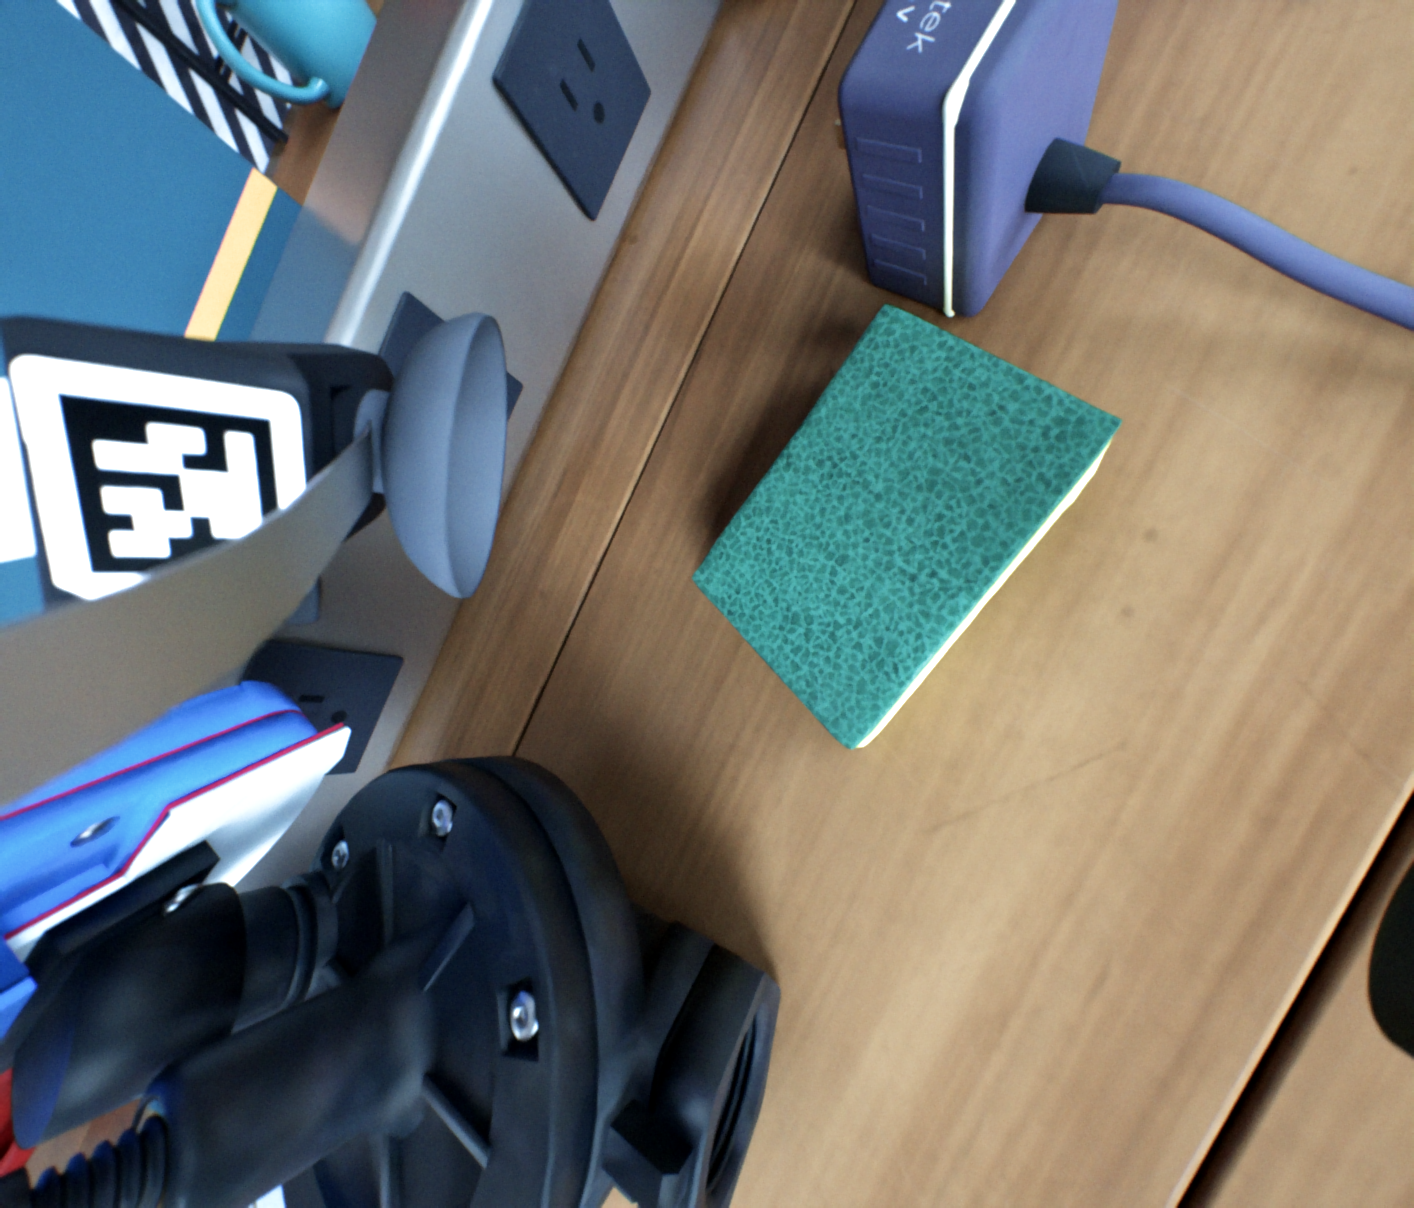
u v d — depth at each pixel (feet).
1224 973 0.292
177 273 0.830
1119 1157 0.300
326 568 0.537
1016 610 0.375
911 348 0.372
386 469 0.213
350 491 0.186
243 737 0.317
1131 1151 0.298
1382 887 0.271
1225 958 0.293
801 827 0.423
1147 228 0.377
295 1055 0.261
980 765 0.369
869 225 0.409
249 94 9.597
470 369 0.275
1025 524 0.317
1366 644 0.288
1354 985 0.269
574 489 0.631
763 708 0.458
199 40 8.918
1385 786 0.276
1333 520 0.303
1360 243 0.319
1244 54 0.367
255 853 0.423
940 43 0.295
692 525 0.533
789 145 0.566
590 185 0.587
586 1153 0.275
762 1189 0.390
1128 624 0.342
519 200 0.542
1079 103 0.349
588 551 0.600
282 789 0.362
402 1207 0.296
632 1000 0.319
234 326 0.928
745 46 0.621
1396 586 0.286
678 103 0.647
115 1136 0.922
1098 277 0.388
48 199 0.687
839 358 0.483
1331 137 0.335
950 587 0.331
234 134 9.648
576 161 0.564
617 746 0.530
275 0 1.110
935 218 0.359
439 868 0.332
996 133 0.293
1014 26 0.275
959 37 0.290
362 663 0.600
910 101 0.304
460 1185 0.279
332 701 0.590
